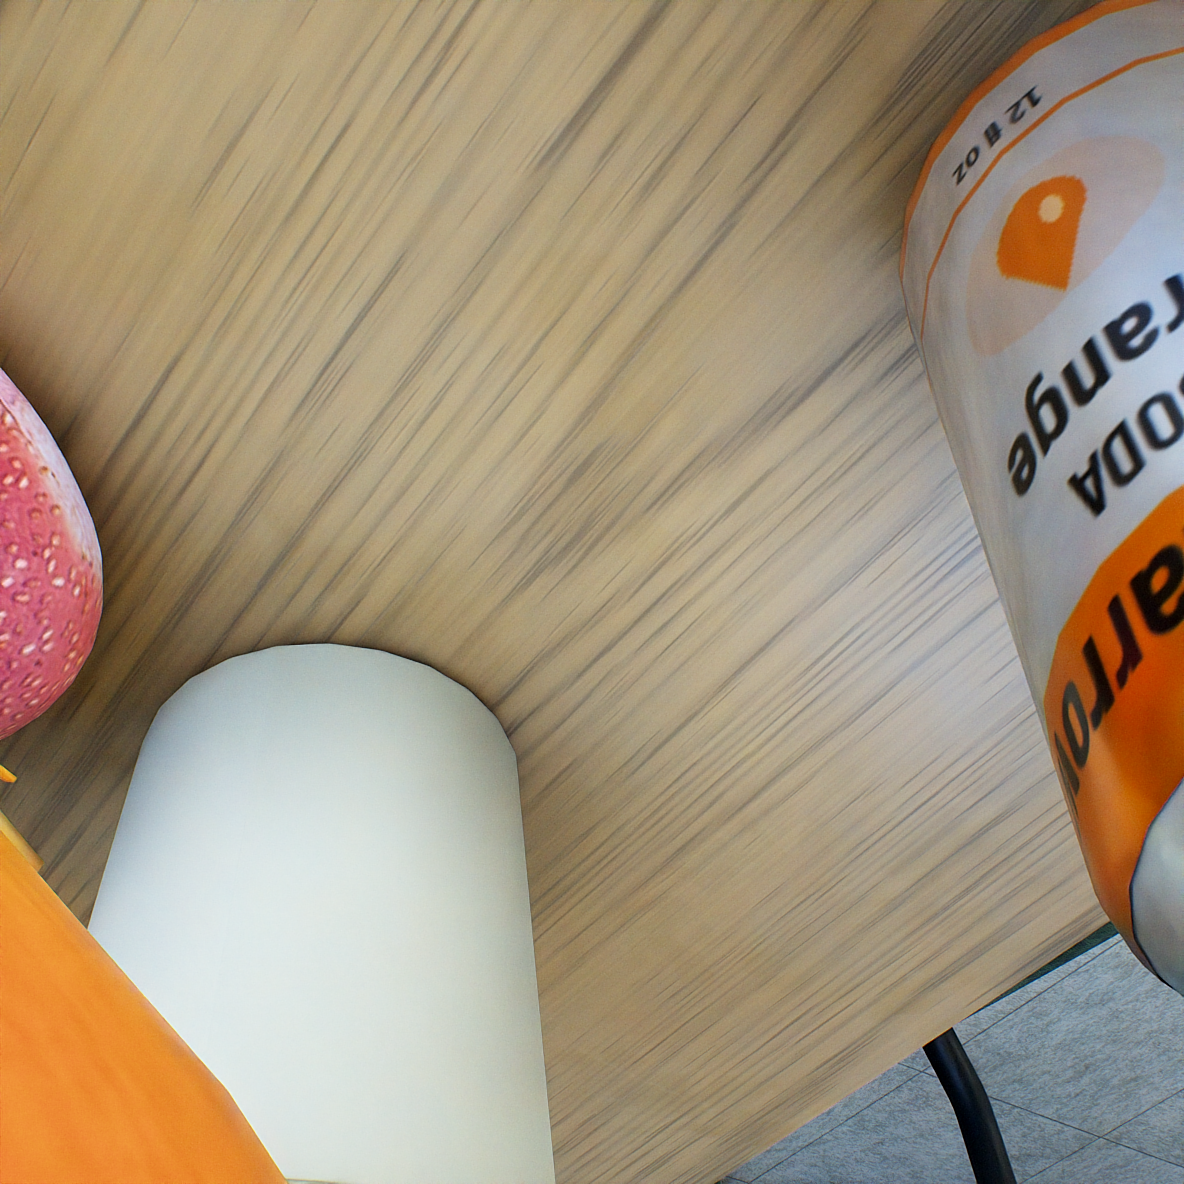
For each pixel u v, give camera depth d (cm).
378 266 21.7
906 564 25.8
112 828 29.5
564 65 19.8
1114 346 14.8
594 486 24.4
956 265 18.1
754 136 20.6
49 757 28.1
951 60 20.0
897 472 24.5
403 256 21.6
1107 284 15.3
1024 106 17.9
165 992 21.1
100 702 27.2
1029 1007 171.2
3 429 21.2
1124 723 13.1
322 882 22.4
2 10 19.0
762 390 23.3
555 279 21.9
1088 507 14.3
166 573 25.3
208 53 19.5
